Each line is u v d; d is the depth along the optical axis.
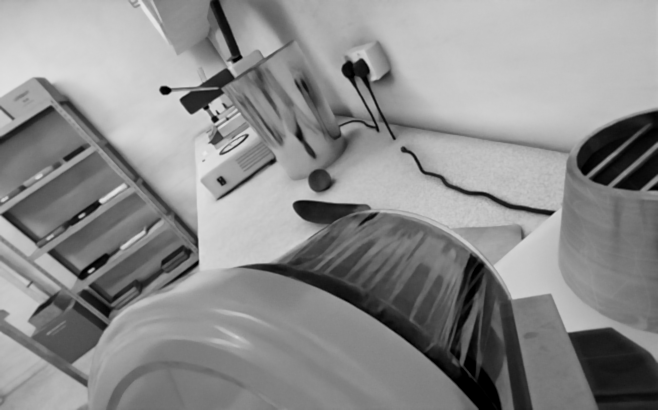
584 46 0.404
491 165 0.580
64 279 3.204
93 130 2.957
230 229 0.968
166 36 1.862
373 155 0.858
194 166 3.341
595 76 0.416
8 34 2.605
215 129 1.785
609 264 0.159
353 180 0.806
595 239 0.160
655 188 0.148
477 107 0.630
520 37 0.467
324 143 0.931
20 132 2.792
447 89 0.671
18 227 2.949
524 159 0.548
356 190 0.760
